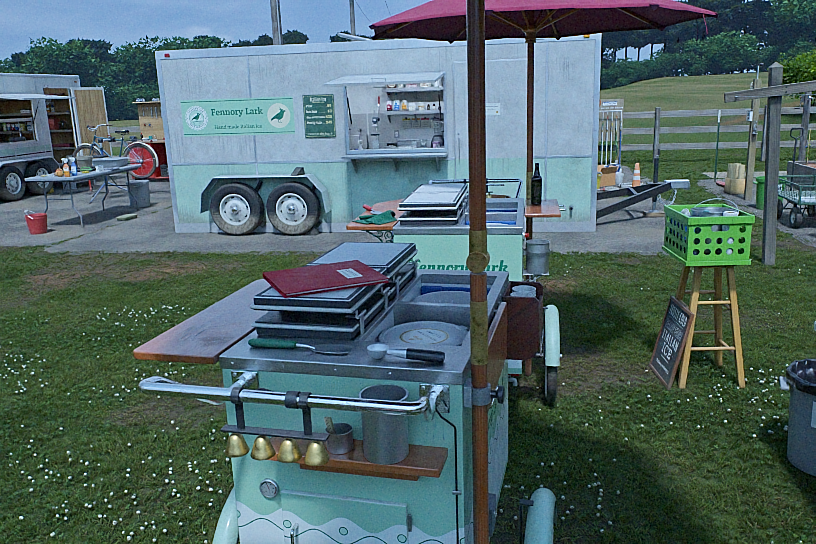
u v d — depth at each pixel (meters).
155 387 1.393
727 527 2.796
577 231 8.639
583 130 8.345
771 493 3.016
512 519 2.898
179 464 3.424
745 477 3.145
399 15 3.495
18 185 13.489
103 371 4.631
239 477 1.831
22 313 6.006
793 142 15.472
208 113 9.036
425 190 3.794
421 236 3.349
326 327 1.831
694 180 12.893
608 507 2.957
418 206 3.375
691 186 12.131
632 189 9.572
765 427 3.577
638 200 9.131
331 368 1.682
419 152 8.724
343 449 1.640
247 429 1.372
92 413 4.034
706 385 4.112
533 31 3.837
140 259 7.975
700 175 13.449
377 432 1.569
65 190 14.737
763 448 3.332
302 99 8.801
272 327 1.869
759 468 3.210
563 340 4.937
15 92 13.647
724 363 4.424
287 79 8.770
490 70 8.312
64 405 4.118
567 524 2.851
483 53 1.457
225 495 3.148
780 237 7.878
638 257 7.193
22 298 6.518
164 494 3.173
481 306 1.581
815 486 3.052
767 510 2.846
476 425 1.655
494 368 1.922
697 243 4.009
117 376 4.569
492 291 2.232
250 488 1.831
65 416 4.007
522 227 3.259
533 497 2.100
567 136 8.391
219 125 9.051
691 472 3.201
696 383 4.113
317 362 1.689
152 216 10.959
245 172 9.154
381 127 10.844
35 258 8.196
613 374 4.310
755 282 6.198
